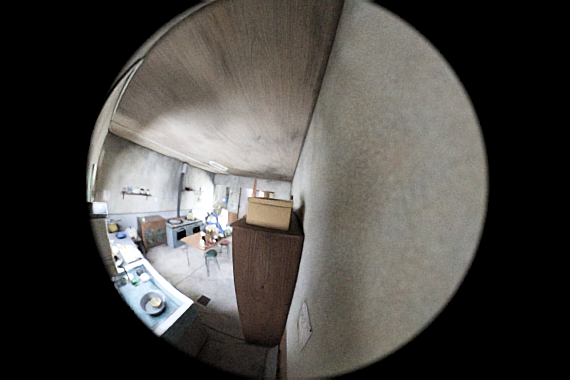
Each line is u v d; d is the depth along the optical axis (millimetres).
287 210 556
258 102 567
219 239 1873
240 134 999
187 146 1260
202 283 997
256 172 3073
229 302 845
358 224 130
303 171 907
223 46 165
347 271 117
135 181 845
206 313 486
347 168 187
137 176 894
